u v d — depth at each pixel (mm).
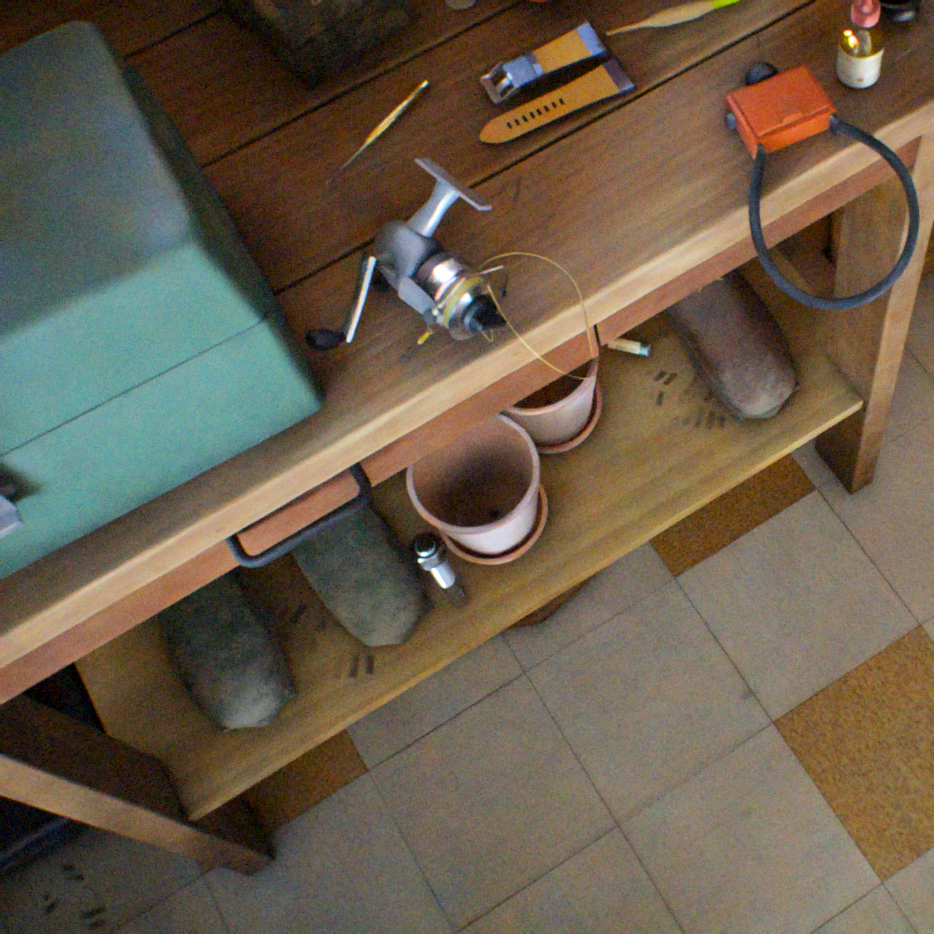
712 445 1438
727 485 1420
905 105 916
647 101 929
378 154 923
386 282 873
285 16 905
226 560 926
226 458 824
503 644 1628
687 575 1652
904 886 1487
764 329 1410
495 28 964
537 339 869
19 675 892
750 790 1539
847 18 951
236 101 948
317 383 821
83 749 1133
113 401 721
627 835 1526
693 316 1413
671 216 888
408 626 1336
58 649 894
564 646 1623
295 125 937
